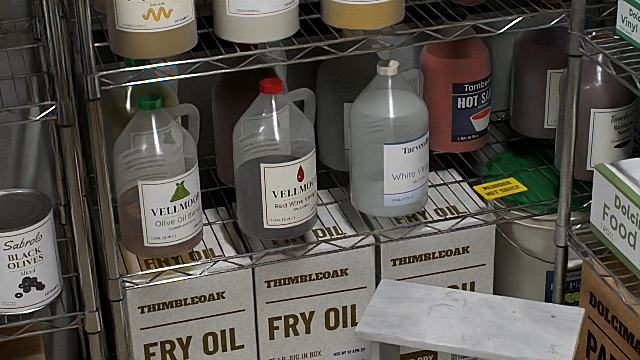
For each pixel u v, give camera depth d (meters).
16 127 2.626
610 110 2.513
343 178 2.909
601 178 2.377
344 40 2.243
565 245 2.486
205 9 2.634
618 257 2.360
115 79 2.643
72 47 2.553
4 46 2.544
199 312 2.505
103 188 2.221
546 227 2.712
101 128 2.174
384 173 2.433
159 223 2.330
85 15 2.077
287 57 2.736
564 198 2.444
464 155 2.978
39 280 2.315
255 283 2.529
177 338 2.517
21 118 2.621
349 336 2.640
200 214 2.396
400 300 2.440
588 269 2.458
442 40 2.300
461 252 2.631
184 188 2.324
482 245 2.638
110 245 2.274
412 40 2.806
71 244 2.604
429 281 2.641
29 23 2.510
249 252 2.540
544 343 2.300
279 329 2.590
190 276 2.363
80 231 2.245
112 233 2.266
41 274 2.315
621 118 2.529
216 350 2.556
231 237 2.573
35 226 2.271
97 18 2.379
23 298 2.313
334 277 2.567
